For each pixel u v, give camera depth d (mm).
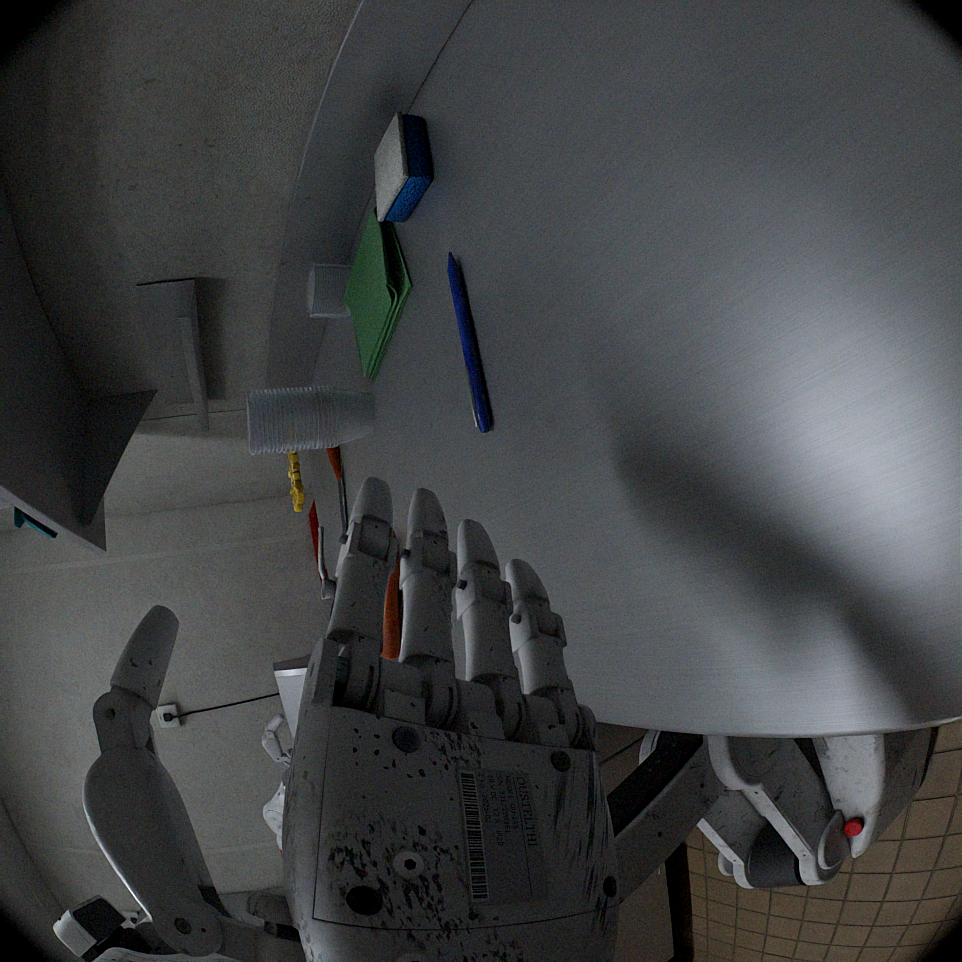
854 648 108
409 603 121
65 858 654
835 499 116
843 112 73
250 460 1266
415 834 63
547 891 62
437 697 97
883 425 98
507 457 284
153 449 980
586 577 231
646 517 192
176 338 626
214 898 50
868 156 74
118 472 1020
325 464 815
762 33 80
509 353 269
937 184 55
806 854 402
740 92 105
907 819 471
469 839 66
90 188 283
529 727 103
